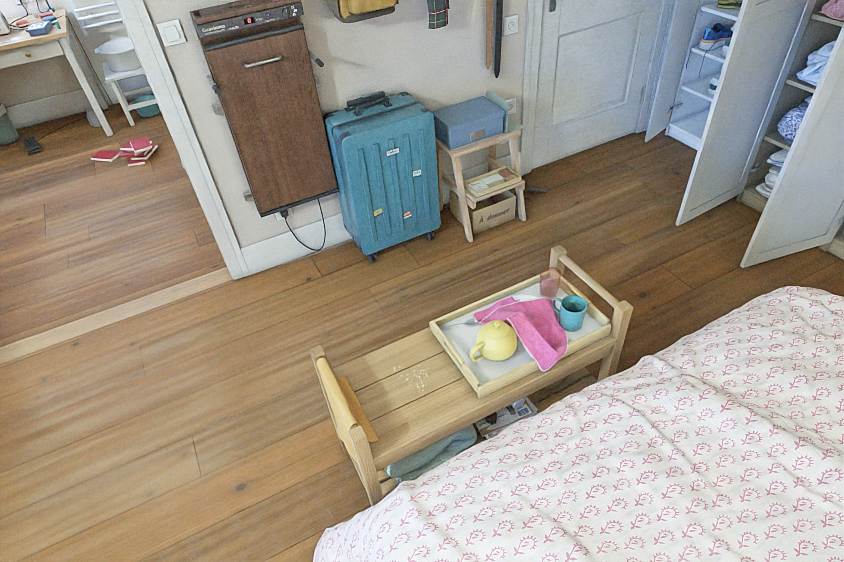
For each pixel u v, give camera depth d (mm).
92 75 4368
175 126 2254
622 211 3010
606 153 3459
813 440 1346
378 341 2451
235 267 2789
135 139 3848
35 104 4358
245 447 2107
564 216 3017
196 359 2454
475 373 1693
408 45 2525
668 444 1384
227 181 2510
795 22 2314
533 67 2910
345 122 2426
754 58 2306
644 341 2338
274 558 1795
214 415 2226
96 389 2371
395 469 1717
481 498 1337
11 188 3699
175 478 2033
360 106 2460
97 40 4311
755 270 2600
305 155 2511
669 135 3557
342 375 1759
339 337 2486
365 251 2757
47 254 3118
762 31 2227
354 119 2444
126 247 3111
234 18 2008
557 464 1385
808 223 2465
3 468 2119
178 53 2112
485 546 1247
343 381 1738
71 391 2373
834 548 1173
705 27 3146
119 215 3357
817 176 2267
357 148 2387
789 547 1180
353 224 2713
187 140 2309
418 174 2624
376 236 2725
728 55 2203
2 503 2012
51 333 2645
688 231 2845
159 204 3414
